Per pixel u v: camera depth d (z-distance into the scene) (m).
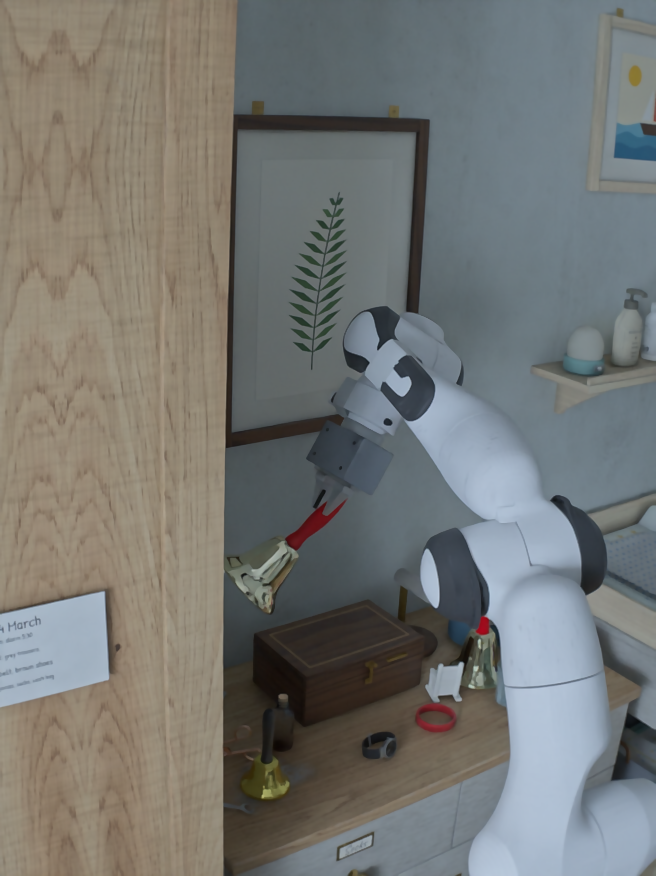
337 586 1.999
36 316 0.880
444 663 1.916
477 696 1.808
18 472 0.914
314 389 1.811
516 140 1.923
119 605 1.018
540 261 2.055
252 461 1.795
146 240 0.919
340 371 1.832
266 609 1.502
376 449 1.479
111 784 1.079
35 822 1.035
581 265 2.129
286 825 1.452
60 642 0.980
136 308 0.934
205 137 0.912
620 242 2.182
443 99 1.796
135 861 1.132
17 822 1.022
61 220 0.867
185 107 0.891
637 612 1.921
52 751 1.022
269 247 1.673
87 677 1.010
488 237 1.954
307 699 1.676
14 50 0.796
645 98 2.085
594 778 1.875
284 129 1.614
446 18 1.746
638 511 2.450
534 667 1.010
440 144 1.822
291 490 1.863
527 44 1.869
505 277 2.011
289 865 1.446
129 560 1.009
